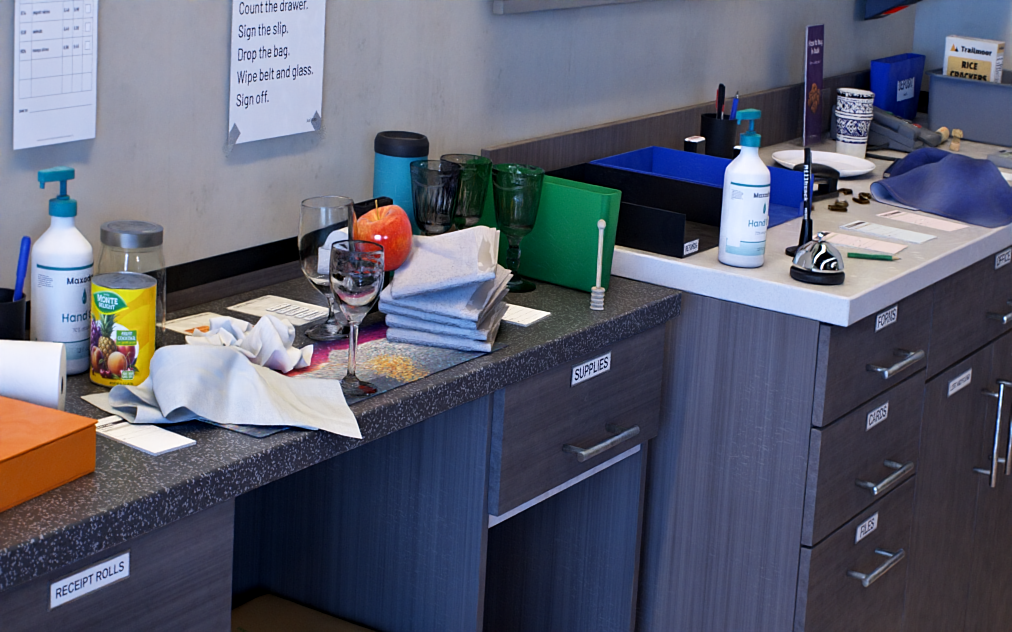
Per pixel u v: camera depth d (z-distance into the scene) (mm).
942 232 3476
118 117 2518
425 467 2687
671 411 3120
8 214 2375
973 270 3544
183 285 2673
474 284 2617
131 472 2038
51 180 2295
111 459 2071
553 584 3168
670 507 3144
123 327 2293
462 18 3186
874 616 3340
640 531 3087
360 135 2986
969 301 3550
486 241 2634
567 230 2935
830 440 3033
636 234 3139
